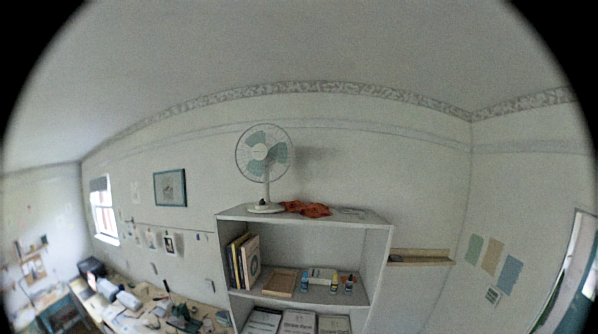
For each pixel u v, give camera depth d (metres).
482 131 0.570
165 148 0.980
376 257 0.722
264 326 0.982
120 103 0.538
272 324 1.005
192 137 0.928
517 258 0.373
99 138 0.866
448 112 0.664
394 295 1.032
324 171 0.895
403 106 0.728
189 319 1.070
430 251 0.904
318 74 0.660
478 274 0.641
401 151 0.802
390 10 0.200
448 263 0.809
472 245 0.730
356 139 0.825
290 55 0.511
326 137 0.845
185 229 1.023
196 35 0.307
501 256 0.485
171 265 1.252
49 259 0.693
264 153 0.651
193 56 0.420
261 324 0.997
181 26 0.239
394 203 0.882
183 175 0.997
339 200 0.924
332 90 0.756
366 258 0.879
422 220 0.879
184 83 0.609
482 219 0.656
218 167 0.967
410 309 1.048
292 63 0.572
